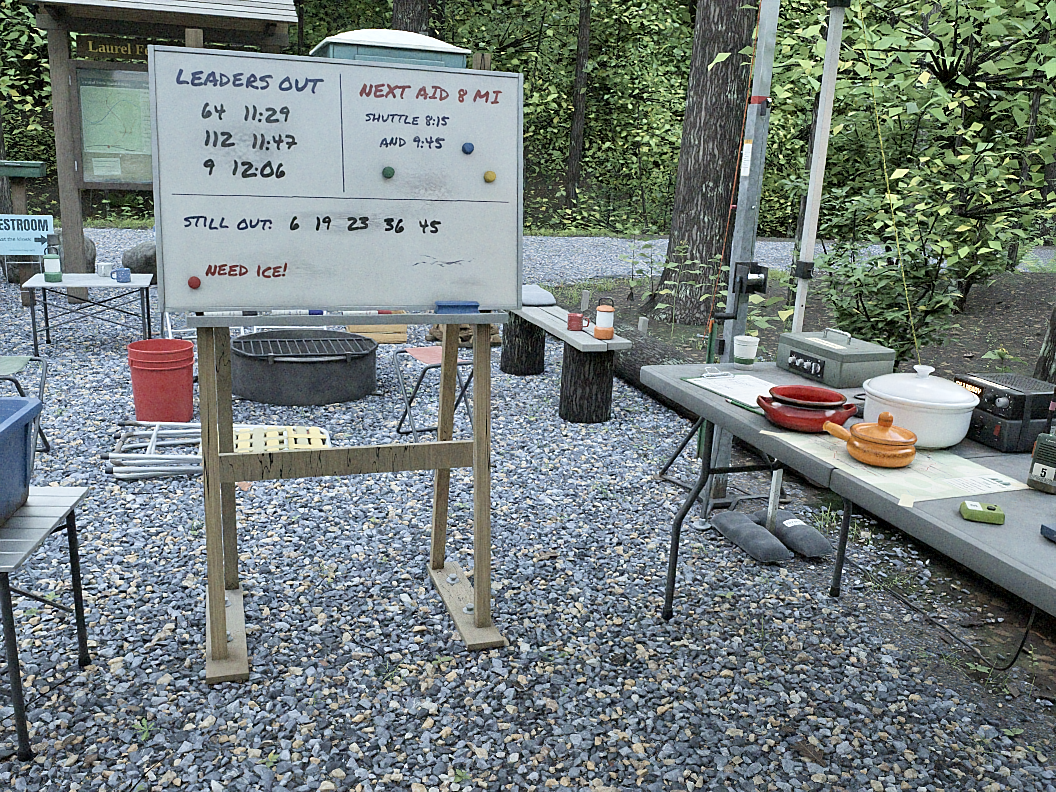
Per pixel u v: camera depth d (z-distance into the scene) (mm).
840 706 2297
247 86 2153
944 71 4888
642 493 3715
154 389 4188
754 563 3125
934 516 1602
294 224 2231
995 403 1988
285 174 2208
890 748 2143
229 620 2521
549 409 4865
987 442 2033
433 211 2339
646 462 4110
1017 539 1517
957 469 1863
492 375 5564
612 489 3737
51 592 2638
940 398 1929
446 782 1952
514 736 2118
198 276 2174
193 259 2165
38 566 2830
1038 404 1989
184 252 2157
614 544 3208
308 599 2711
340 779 1947
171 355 4172
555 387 5364
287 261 2237
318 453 2515
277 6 6935
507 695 2284
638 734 2161
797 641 2622
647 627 2662
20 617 2521
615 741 2119
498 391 5203
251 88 2157
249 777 1933
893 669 2483
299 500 3461
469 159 2352
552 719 2198
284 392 4671
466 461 2667
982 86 4639
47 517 2034
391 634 2551
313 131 2216
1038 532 1551
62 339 5929
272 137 2187
